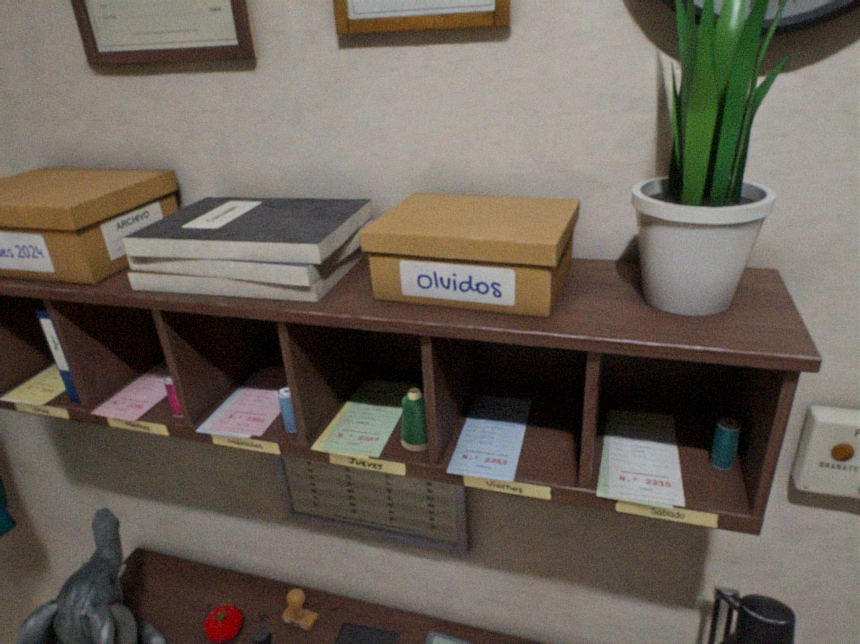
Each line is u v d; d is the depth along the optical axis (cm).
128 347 90.1
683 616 95.4
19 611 164.8
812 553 83.4
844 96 59.4
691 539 88.4
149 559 129.1
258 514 115.5
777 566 86.1
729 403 76.4
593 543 94.2
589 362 58.3
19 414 124.0
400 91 71.9
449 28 65.8
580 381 81.3
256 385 87.4
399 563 109.8
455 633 109.8
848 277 66.6
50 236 72.6
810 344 52.5
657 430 73.3
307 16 71.2
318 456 74.8
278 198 80.6
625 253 72.6
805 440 74.0
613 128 66.9
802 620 89.0
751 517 60.5
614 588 97.1
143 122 84.3
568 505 92.3
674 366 76.3
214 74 78.0
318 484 105.8
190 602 118.9
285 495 108.2
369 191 78.9
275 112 77.8
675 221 53.8
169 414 82.3
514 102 68.7
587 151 68.7
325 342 77.0
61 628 95.3
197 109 80.9
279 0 71.4
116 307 87.3
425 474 70.8
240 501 115.4
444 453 71.8
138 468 120.2
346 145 77.0
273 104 77.4
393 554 109.2
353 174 78.5
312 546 115.0
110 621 95.0
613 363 78.6
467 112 70.7
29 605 161.4
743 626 63.5
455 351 72.7
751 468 62.2
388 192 78.2
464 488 95.3
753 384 64.6
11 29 83.9
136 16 76.9
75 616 95.5
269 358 94.6
